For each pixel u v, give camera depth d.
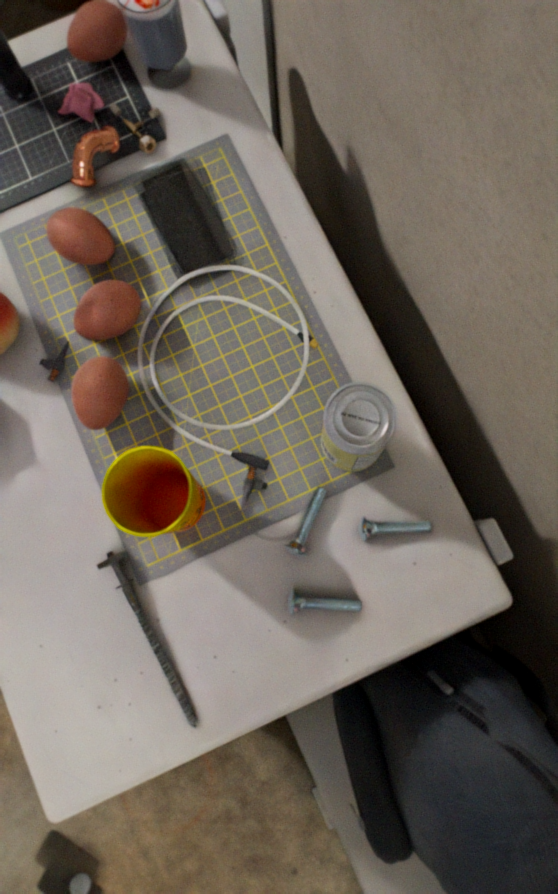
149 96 0.771
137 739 0.636
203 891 1.391
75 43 0.737
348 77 0.719
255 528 0.667
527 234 0.511
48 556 0.673
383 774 0.820
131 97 0.768
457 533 0.662
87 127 0.762
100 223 0.692
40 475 0.689
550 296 0.519
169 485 0.676
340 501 0.672
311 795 1.420
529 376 0.618
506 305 0.599
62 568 0.670
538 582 0.860
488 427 0.785
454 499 0.669
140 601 0.661
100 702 0.643
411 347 0.945
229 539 0.666
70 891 1.400
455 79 0.511
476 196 0.562
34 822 1.429
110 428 0.693
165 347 0.708
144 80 0.776
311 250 0.726
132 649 0.652
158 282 0.722
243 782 1.430
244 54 1.123
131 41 0.787
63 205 0.745
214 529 0.669
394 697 0.763
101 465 0.686
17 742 1.462
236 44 1.146
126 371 0.704
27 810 1.434
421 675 0.729
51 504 0.683
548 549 0.771
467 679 0.694
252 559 0.664
